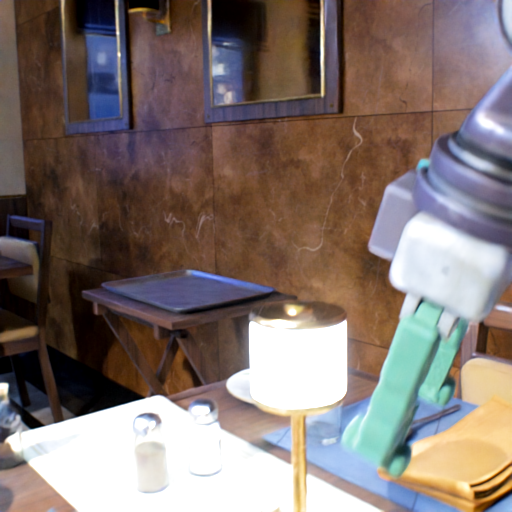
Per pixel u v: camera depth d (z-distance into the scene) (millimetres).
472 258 275
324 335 538
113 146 2809
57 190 3321
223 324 2328
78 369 3338
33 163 3532
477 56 1454
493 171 275
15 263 2358
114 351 3025
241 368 2276
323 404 545
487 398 1045
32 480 776
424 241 284
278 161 2007
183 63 2337
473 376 1060
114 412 969
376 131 1701
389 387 315
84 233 3129
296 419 580
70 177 3182
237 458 824
